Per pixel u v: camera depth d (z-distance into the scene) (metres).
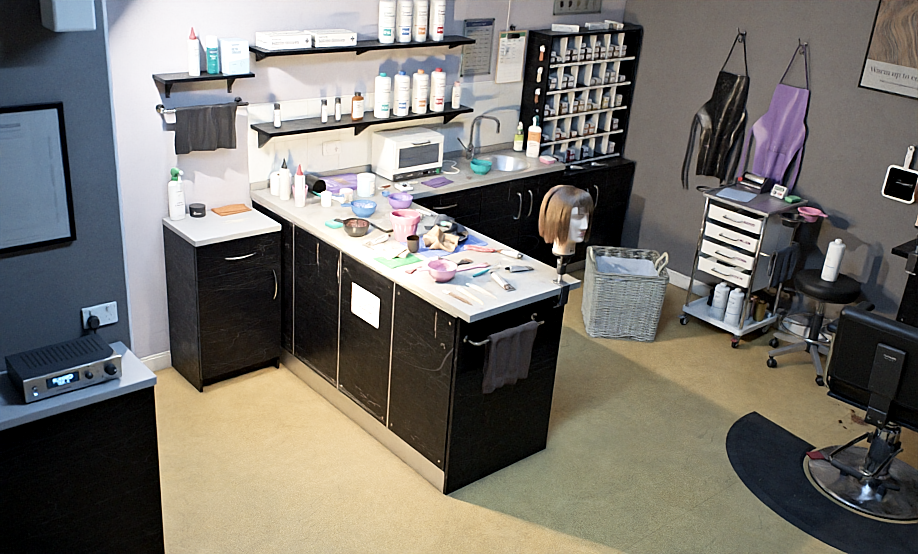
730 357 5.292
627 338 5.393
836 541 3.802
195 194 4.496
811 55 5.175
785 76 5.321
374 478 3.977
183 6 4.125
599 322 5.377
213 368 4.504
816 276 5.080
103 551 3.125
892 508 4.016
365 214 4.399
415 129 5.160
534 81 5.629
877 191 5.053
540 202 5.544
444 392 3.736
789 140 5.367
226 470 3.963
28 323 2.967
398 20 4.798
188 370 4.586
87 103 2.838
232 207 4.606
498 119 5.678
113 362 2.932
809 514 3.956
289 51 4.362
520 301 3.667
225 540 3.555
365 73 4.900
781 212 5.120
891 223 5.031
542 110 5.628
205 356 4.447
